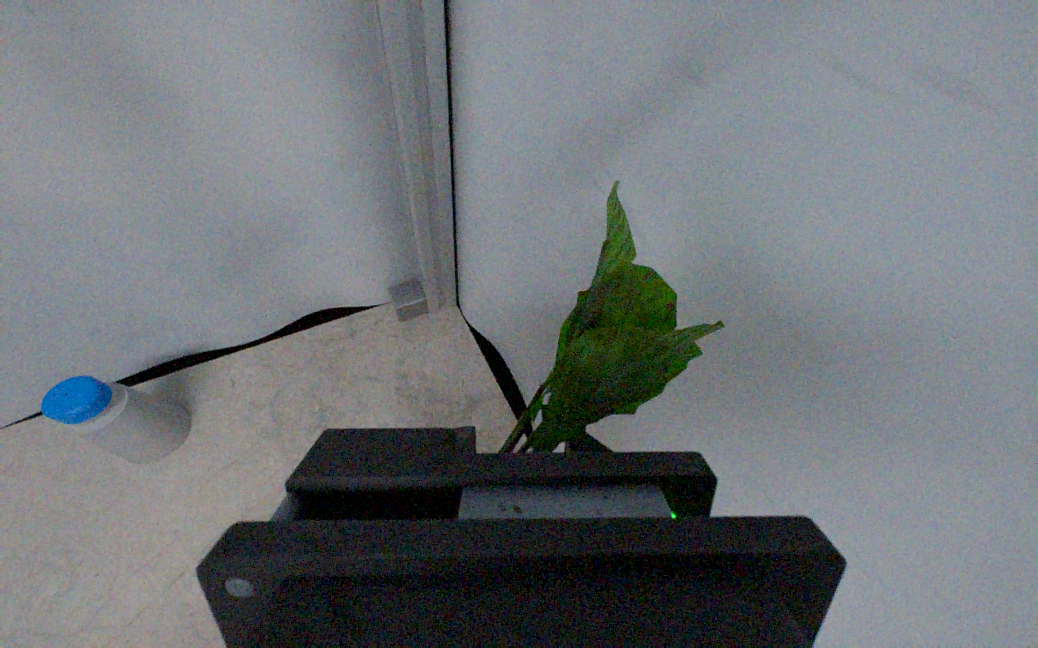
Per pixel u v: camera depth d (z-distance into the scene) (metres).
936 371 0.098
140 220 0.310
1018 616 0.105
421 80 0.290
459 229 0.410
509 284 0.383
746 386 0.150
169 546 0.355
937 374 0.098
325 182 0.356
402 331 0.505
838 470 0.131
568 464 0.080
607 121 0.180
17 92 0.226
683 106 0.136
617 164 0.181
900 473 0.115
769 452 0.153
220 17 0.245
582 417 0.115
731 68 0.115
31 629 0.315
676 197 0.148
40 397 0.393
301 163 0.336
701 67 0.125
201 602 0.336
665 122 0.146
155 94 0.264
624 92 0.164
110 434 0.338
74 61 0.231
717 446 0.177
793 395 0.134
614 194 0.135
